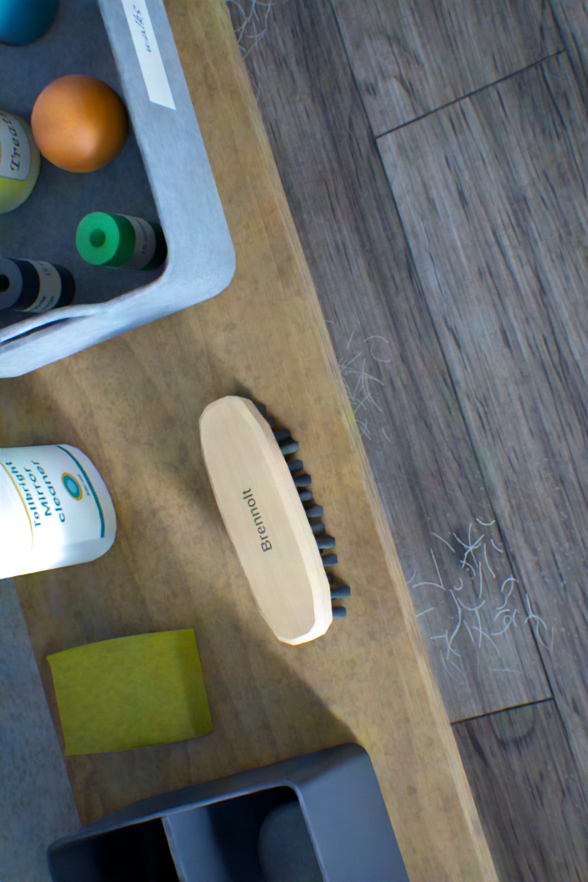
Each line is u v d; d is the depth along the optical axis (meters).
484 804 1.088
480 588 1.085
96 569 1.001
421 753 0.895
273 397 0.935
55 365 1.013
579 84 1.041
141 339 0.980
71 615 1.012
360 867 0.851
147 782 0.987
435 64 1.090
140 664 0.961
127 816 0.900
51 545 0.923
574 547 1.051
